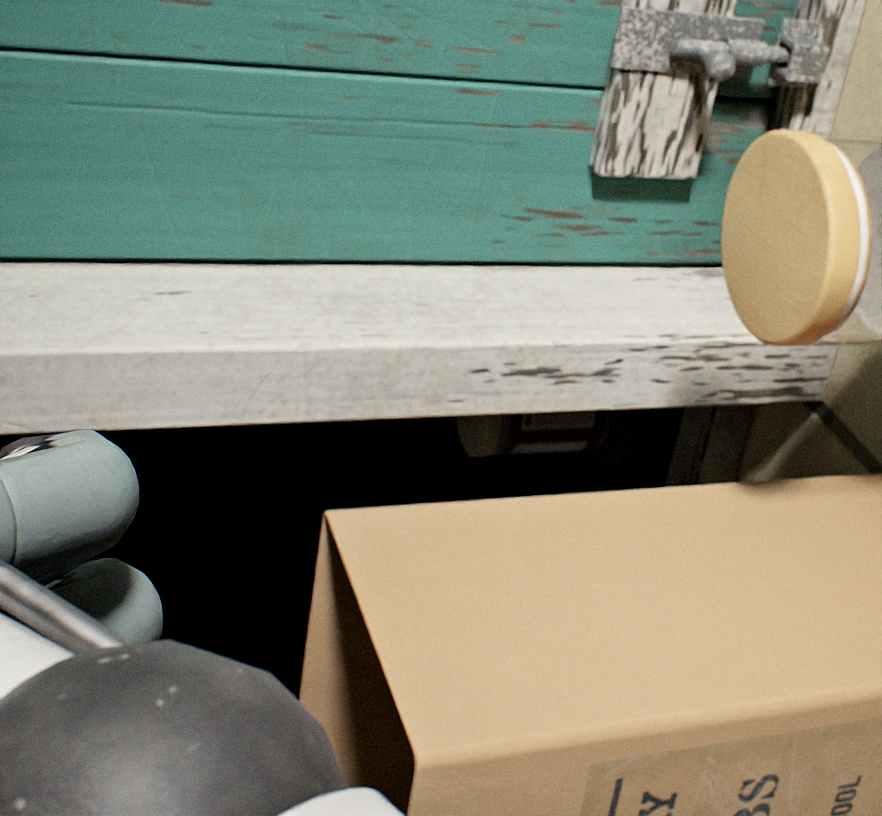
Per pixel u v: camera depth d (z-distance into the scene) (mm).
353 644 711
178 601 3224
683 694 598
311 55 797
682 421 1055
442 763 540
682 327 887
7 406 718
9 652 74
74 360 721
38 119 753
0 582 79
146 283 797
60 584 159
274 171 818
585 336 849
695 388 893
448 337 813
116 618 157
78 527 143
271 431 2866
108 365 730
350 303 825
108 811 63
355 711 729
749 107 930
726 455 1028
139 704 67
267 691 73
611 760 575
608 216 923
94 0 738
